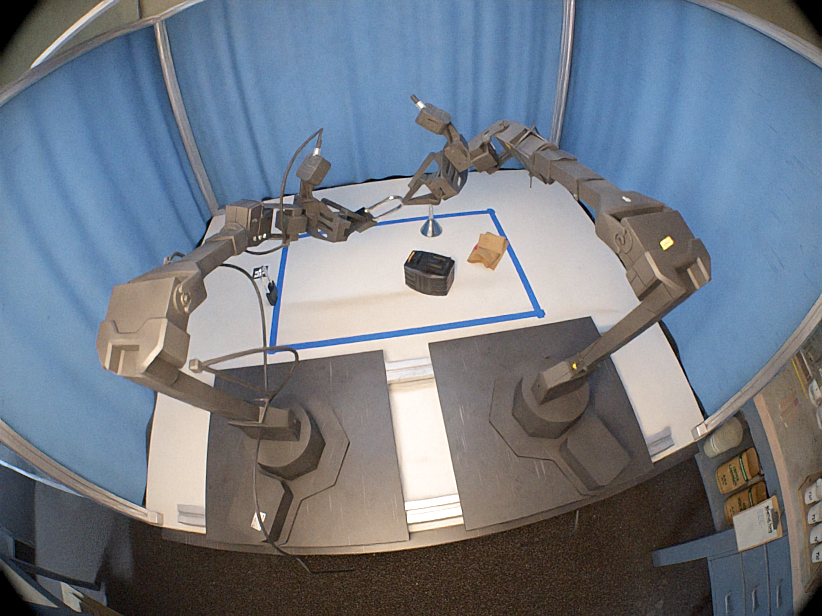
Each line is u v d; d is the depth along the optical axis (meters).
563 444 0.566
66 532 0.941
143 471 0.579
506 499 0.541
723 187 0.505
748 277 0.475
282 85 0.906
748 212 0.450
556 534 1.198
